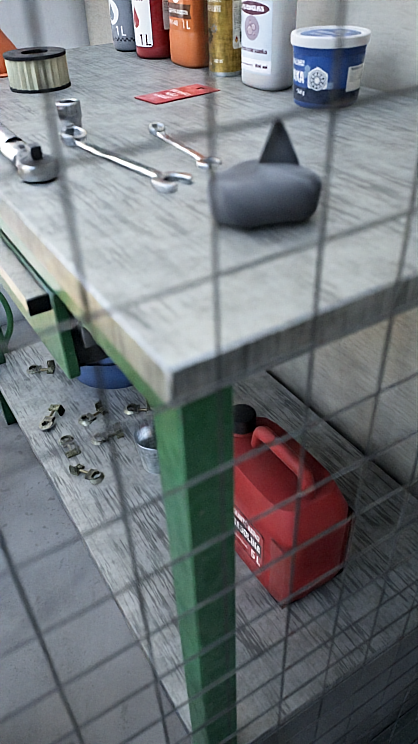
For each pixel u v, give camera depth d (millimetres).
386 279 432
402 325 1036
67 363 678
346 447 1248
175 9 1031
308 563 915
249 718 833
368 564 1023
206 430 418
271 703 848
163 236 504
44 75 182
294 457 887
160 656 908
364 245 477
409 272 439
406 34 829
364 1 870
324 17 945
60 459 1249
